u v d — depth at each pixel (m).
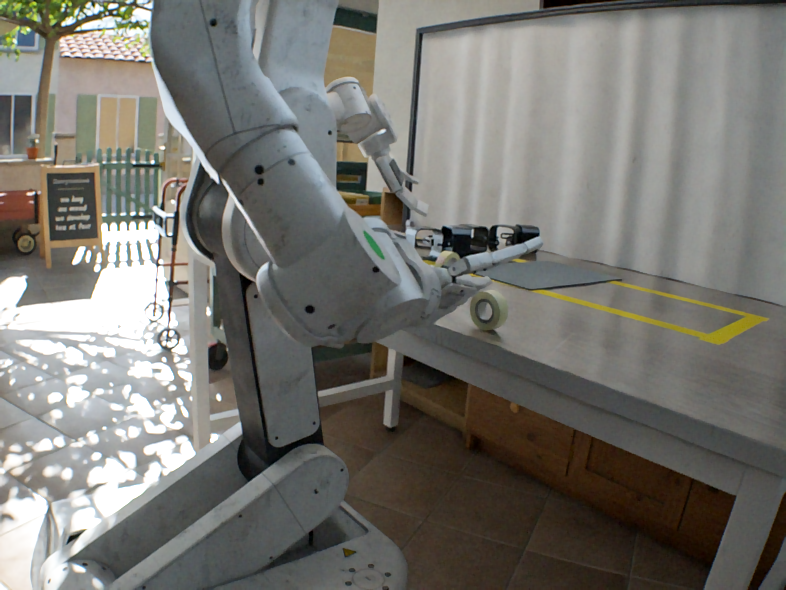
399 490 1.809
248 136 0.441
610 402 0.619
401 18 2.768
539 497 1.802
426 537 1.571
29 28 6.585
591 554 1.504
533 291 1.096
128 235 6.624
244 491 0.843
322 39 0.772
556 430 1.765
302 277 0.451
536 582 1.388
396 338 0.913
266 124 0.446
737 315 1.019
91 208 4.833
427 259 1.356
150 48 0.419
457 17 2.483
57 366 2.530
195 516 0.941
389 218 2.464
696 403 0.580
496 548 1.531
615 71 1.423
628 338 0.817
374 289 0.457
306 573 0.863
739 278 1.228
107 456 1.822
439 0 2.554
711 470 0.537
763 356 0.762
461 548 1.527
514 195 1.718
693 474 0.553
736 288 1.235
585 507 1.748
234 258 0.724
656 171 1.371
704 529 1.386
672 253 1.369
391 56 2.856
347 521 1.052
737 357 0.751
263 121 0.446
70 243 4.698
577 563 1.467
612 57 1.421
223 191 0.783
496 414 1.956
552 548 1.534
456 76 1.863
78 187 4.759
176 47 0.419
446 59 1.884
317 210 0.450
